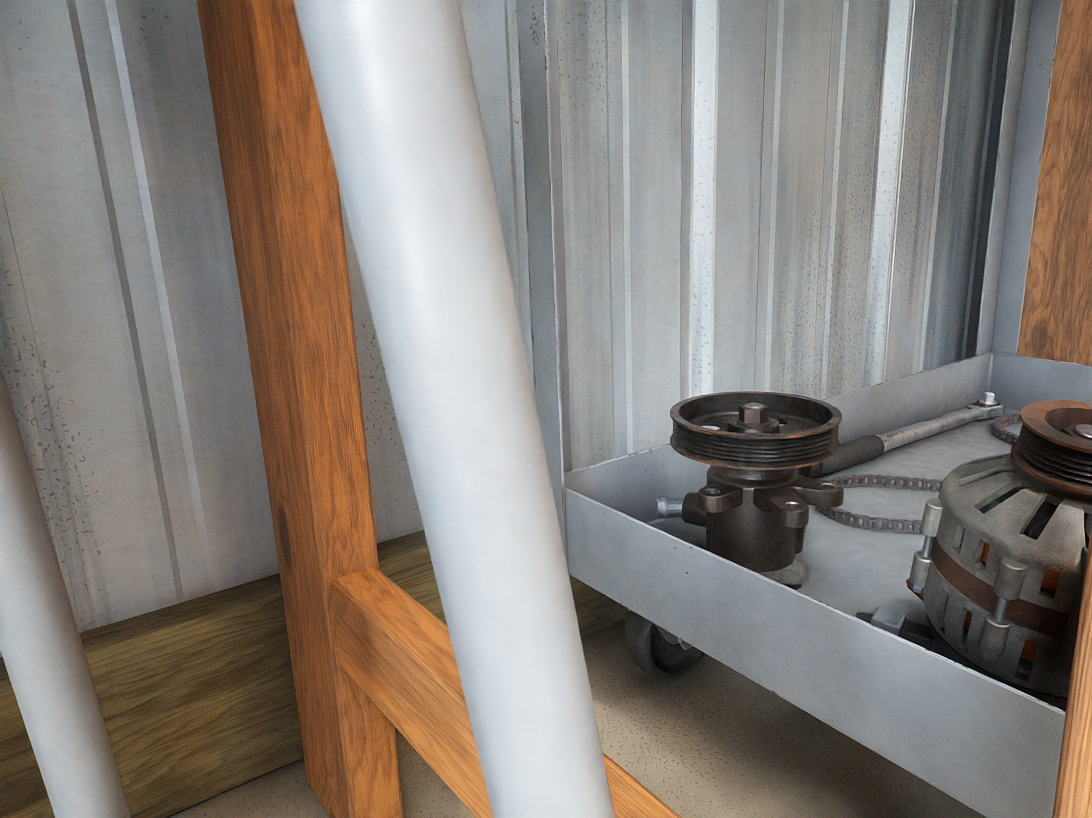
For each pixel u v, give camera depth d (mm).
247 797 619
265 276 481
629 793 322
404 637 438
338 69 108
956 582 472
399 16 105
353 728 540
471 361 119
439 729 409
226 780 614
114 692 556
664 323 830
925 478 818
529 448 127
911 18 956
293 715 635
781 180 887
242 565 628
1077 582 420
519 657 132
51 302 524
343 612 496
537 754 137
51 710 275
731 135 832
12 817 536
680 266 827
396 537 701
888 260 1029
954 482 488
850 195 958
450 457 123
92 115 518
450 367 118
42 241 515
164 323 566
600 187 751
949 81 1023
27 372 523
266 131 437
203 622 581
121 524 574
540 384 657
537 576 130
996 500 490
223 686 598
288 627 589
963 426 1010
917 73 984
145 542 585
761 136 856
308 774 621
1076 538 426
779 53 849
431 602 688
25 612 260
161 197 548
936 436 977
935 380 1003
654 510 768
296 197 452
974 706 410
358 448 503
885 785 605
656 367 836
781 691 513
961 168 1076
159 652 567
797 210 911
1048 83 961
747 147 848
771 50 844
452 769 405
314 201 458
